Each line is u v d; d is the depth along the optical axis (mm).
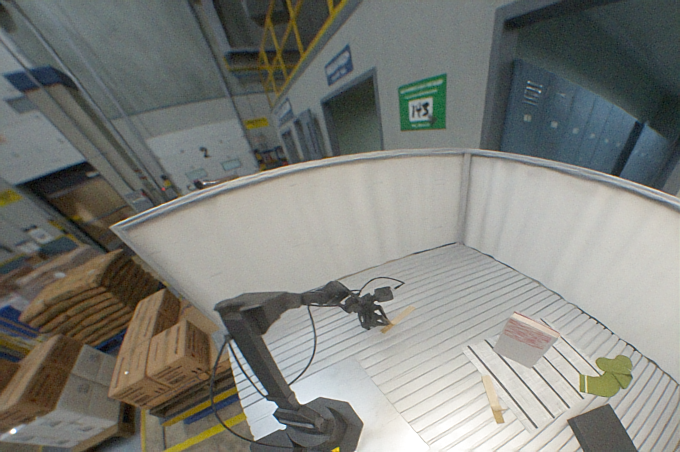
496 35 467
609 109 955
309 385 631
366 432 549
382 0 537
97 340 1545
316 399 595
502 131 928
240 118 3703
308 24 2411
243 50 2301
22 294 1763
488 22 438
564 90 749
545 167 564
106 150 819
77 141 667
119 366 864
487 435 551
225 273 638
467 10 430
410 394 635
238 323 261
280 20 1889
